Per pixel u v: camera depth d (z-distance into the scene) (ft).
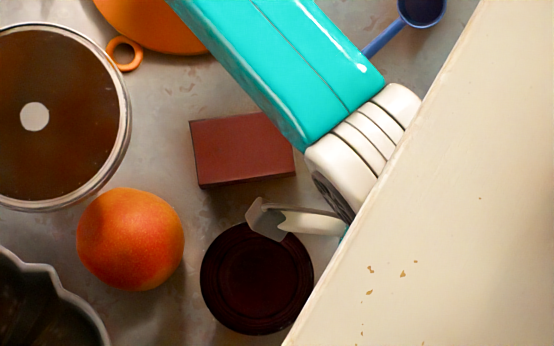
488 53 1.978
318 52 2.829
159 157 3.954
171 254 3.756
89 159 3.657
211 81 3.969
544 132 1.971
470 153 1.968
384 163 2.731
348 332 1.951
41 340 3.886
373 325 1.952
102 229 3.710
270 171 3.786
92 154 3.658
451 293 1.956
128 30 3.925
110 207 3.729
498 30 1.980
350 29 3.982
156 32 3.899
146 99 3.964
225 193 3.949
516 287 1.957
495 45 1.978
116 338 3.920
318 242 3.942
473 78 1.975
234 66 2.901
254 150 3.788
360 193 2.722
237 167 3.786
